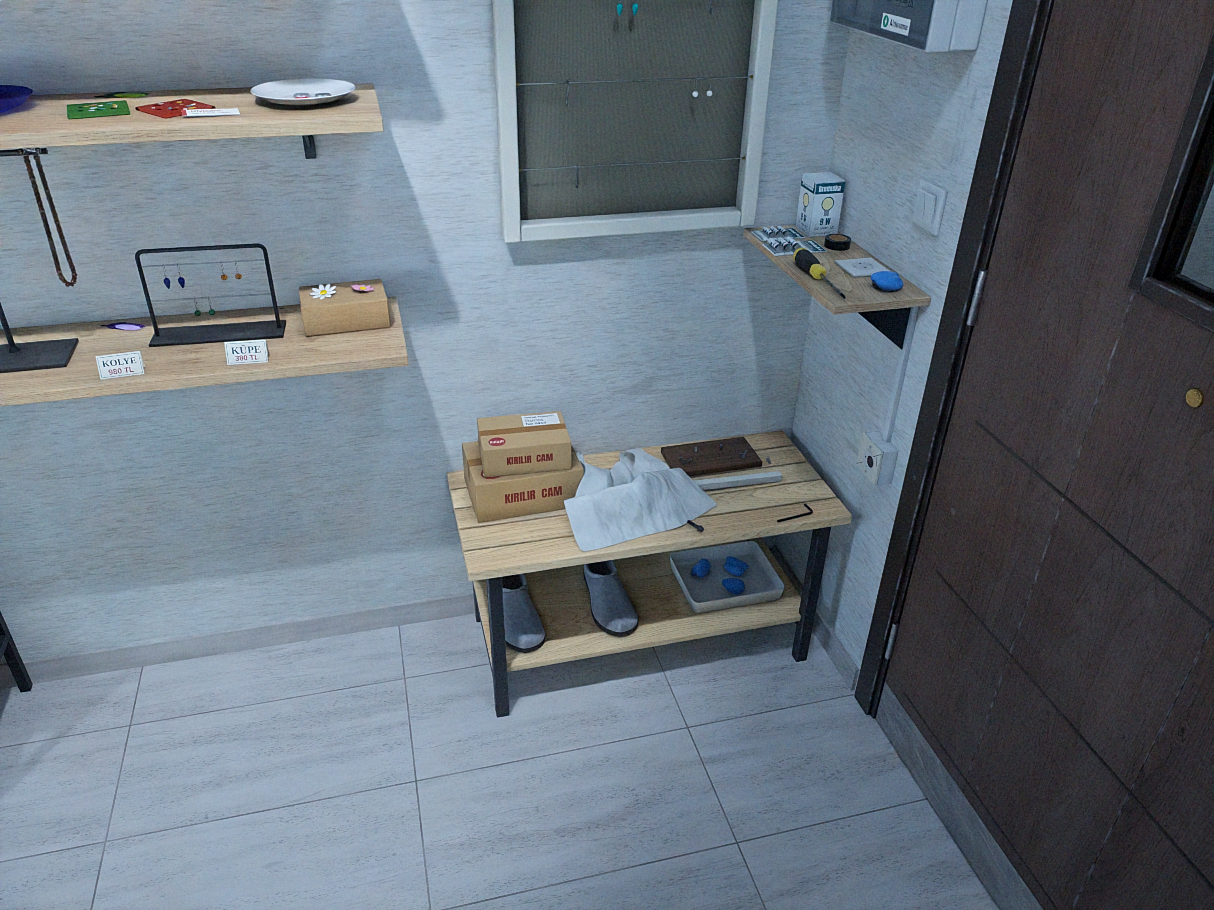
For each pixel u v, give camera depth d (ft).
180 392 6.342
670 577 7.743
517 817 6.302
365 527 7.300
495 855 6.056
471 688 7.283
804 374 7.520
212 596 7.274
